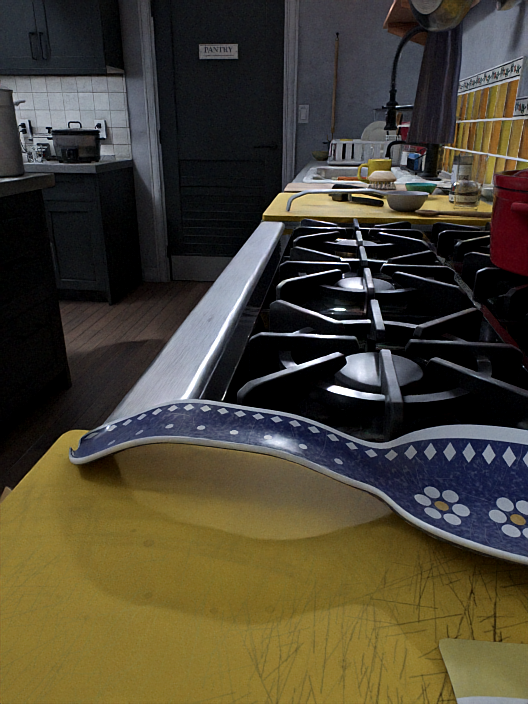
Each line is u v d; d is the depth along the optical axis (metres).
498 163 1.738
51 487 0.287
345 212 1.228
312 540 0.251
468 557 0.242
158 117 3.714
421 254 0.808
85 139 3.324
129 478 0.295
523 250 0.663
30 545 0.247
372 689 0.184
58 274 3.567
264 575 0.231
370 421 0.431
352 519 0.265
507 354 0.465
